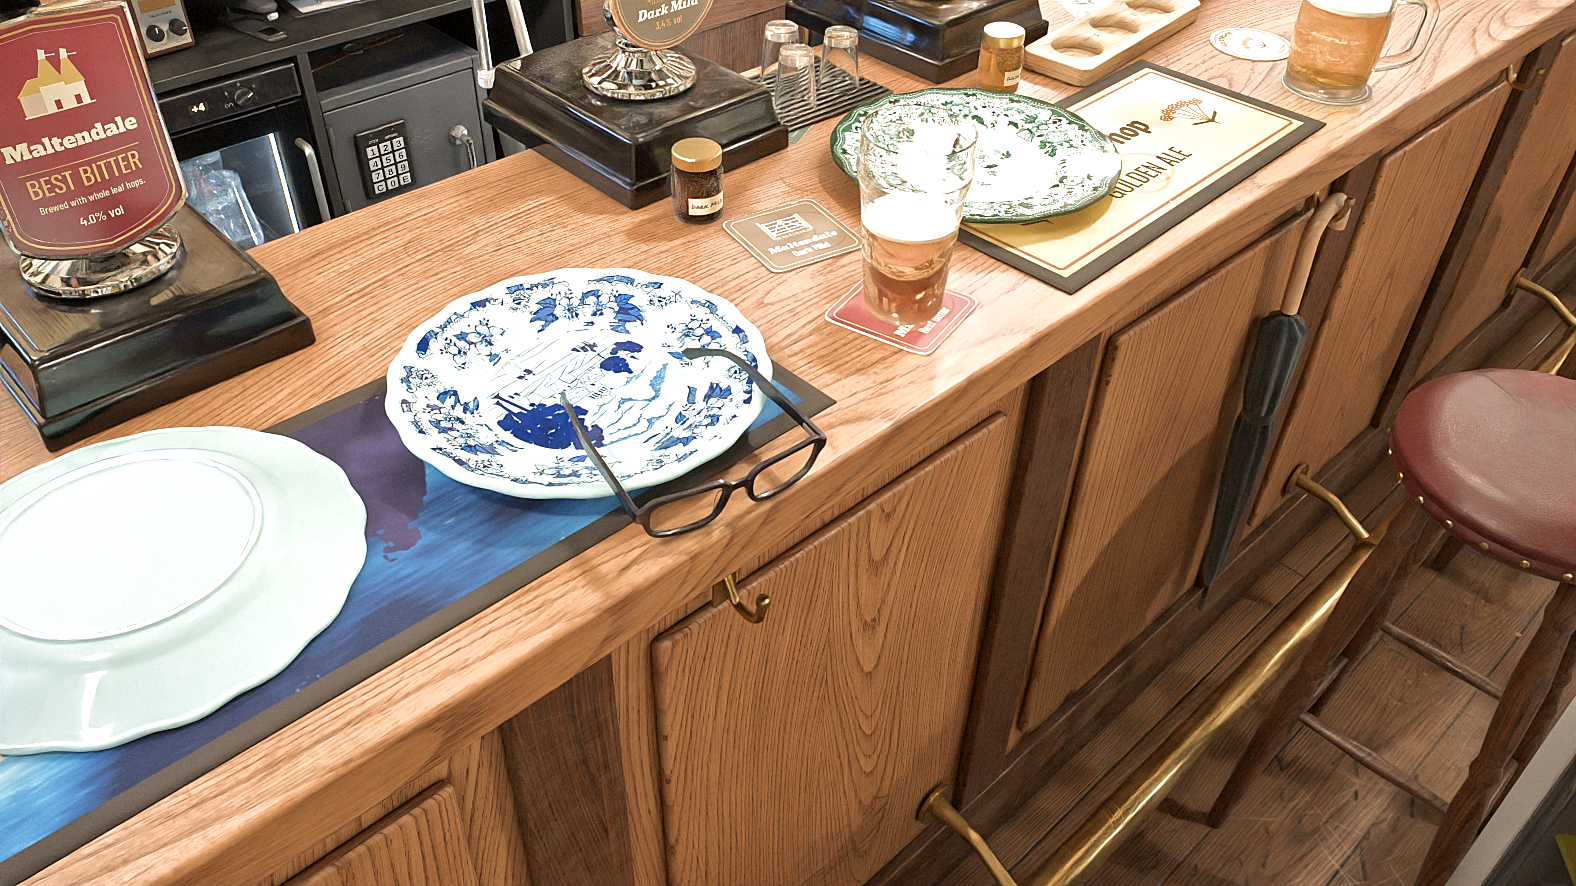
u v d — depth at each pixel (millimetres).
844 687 1222
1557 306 2534
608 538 770
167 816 611
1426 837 1846
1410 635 1770
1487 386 1443
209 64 1890
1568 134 2288
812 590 1077
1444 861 1567
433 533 765
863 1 1346
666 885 1186
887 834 1520
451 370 873
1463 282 2271
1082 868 1548
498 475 776
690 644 977
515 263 1012
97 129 800
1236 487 1718
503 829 941
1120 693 1954
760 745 1153
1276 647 1829
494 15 2467
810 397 882
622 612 741
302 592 710
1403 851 1827
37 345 807
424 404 834
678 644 965
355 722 657
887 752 1387
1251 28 1455
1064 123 1199
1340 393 2032
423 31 2365
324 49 2287
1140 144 1207
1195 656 2105
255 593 699
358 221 1057
